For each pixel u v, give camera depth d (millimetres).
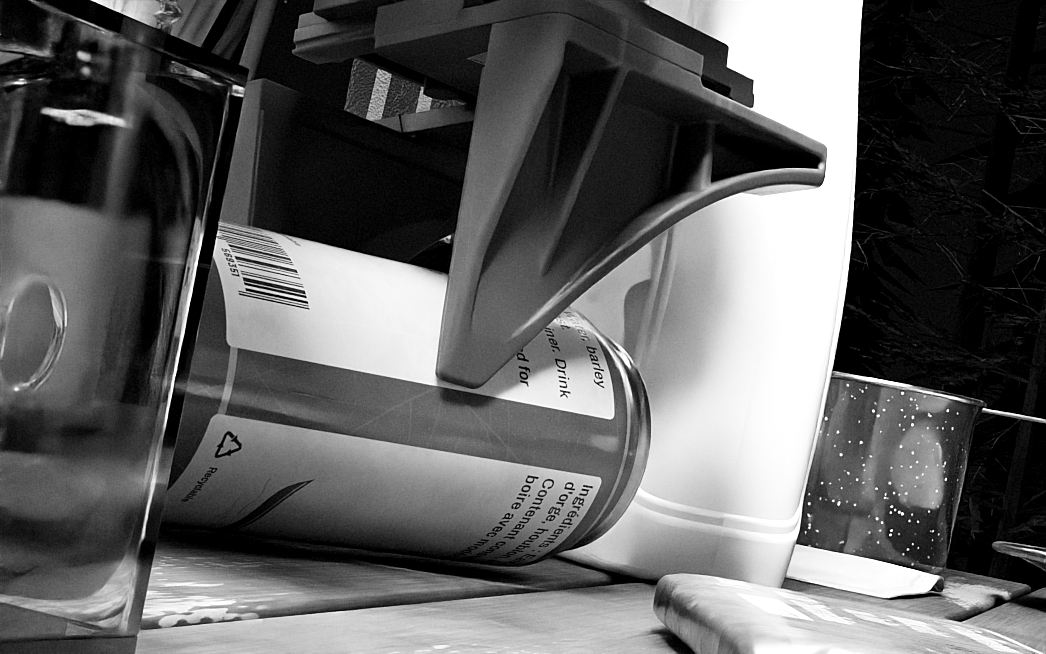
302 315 503
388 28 565
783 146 586
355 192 608
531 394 548
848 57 688
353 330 513
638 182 568
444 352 525
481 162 531
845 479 1054
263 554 511
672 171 576
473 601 498
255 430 495
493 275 534
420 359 525
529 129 526
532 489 553
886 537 1052
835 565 907
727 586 489
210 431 487
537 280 544
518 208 540
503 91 532
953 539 4269
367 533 537
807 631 400
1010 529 2860
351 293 518
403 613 444
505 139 528
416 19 559
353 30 584
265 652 346
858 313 3101
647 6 581
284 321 499
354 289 520
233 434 491
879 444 1051
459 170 638
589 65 543
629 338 669
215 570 453
